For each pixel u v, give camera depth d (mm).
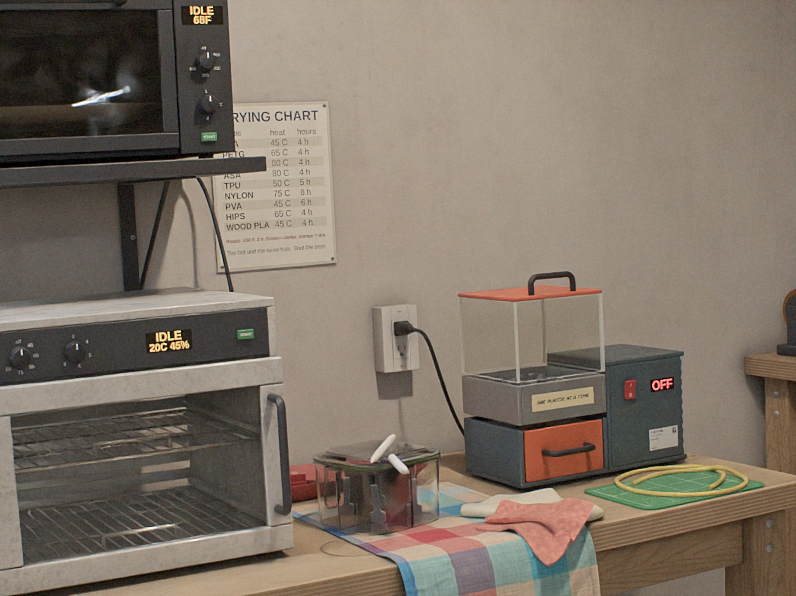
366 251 2416
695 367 2782
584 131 2623
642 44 2680
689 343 2772
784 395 2771
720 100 2781
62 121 1854
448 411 2510
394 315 2406
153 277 2234
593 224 2644
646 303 2714
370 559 1802
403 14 2427
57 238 2155
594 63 2627
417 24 2441
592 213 2641
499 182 2538
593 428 2192
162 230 2237
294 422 2366
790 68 2871
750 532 2101
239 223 2296
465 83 2494
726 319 2816
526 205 2569
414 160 2452
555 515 1902
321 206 2366
